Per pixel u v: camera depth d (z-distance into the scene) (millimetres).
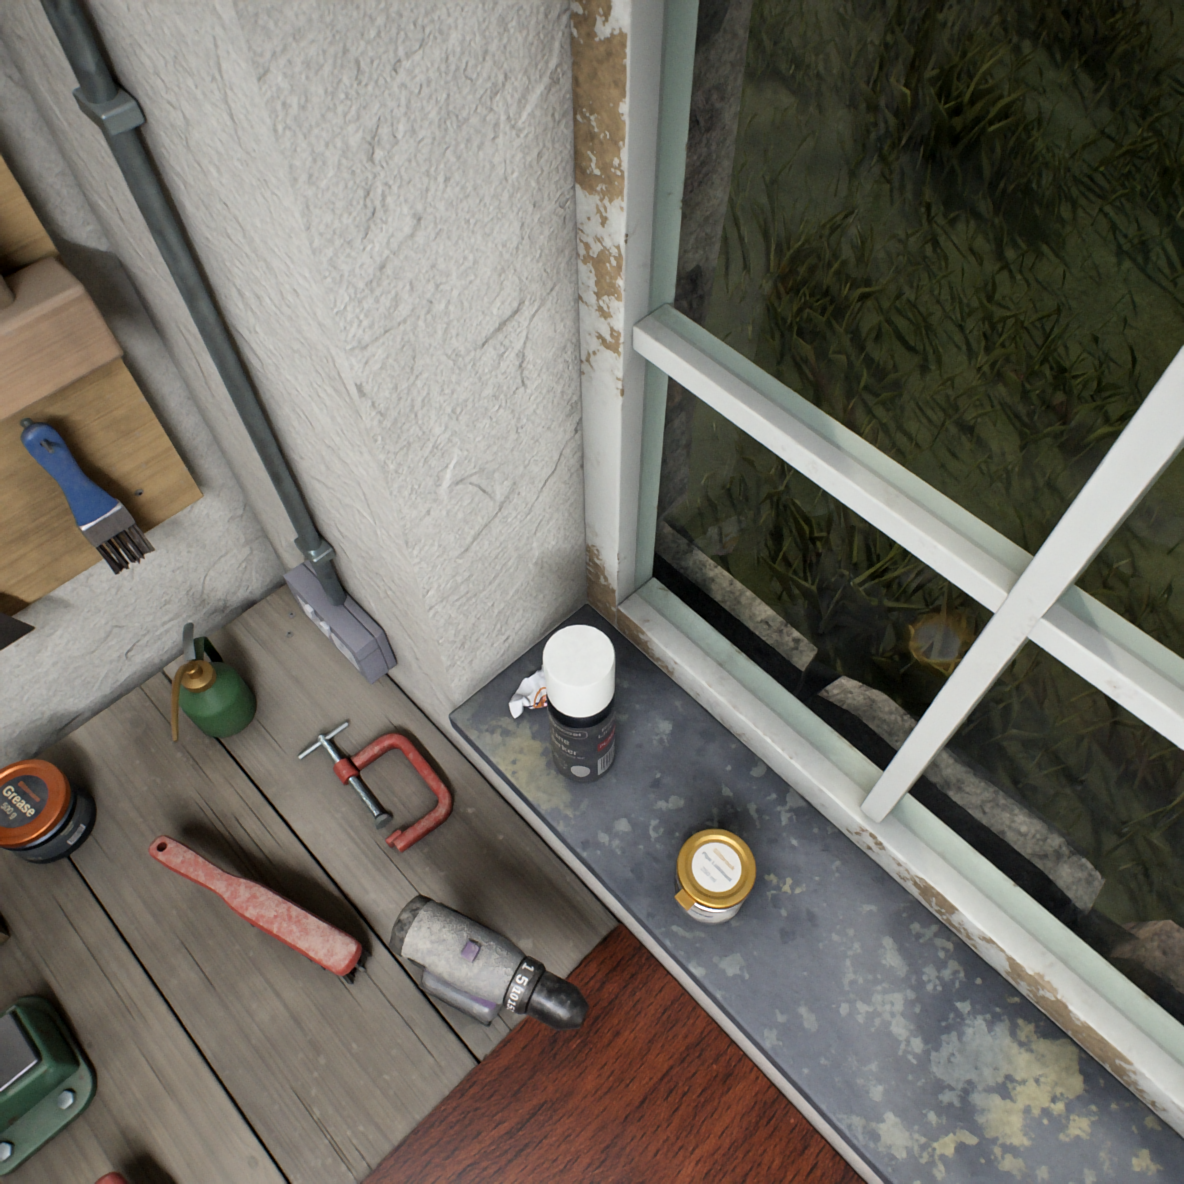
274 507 1158
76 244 910
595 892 1143
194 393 1086
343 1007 1081
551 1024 899
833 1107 869
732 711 1023
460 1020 1074
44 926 1127
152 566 1240
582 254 708
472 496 824
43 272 835
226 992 1089
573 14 566
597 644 847
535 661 1102
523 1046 1057
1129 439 475
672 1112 1025
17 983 1095
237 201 587
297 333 661
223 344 779
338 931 1044
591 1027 1067
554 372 793
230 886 1067
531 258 682
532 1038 1061
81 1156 1007
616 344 748
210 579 1332
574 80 600
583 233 691
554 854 1170
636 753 1044
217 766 1229
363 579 1024
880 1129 860
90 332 853
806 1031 901
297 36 462
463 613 947
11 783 1131
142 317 1006
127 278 967
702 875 893
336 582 1096
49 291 821
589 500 963
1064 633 596
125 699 1278
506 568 951
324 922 1050
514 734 1055
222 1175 998
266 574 1409
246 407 838
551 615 1100
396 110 527
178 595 1307
